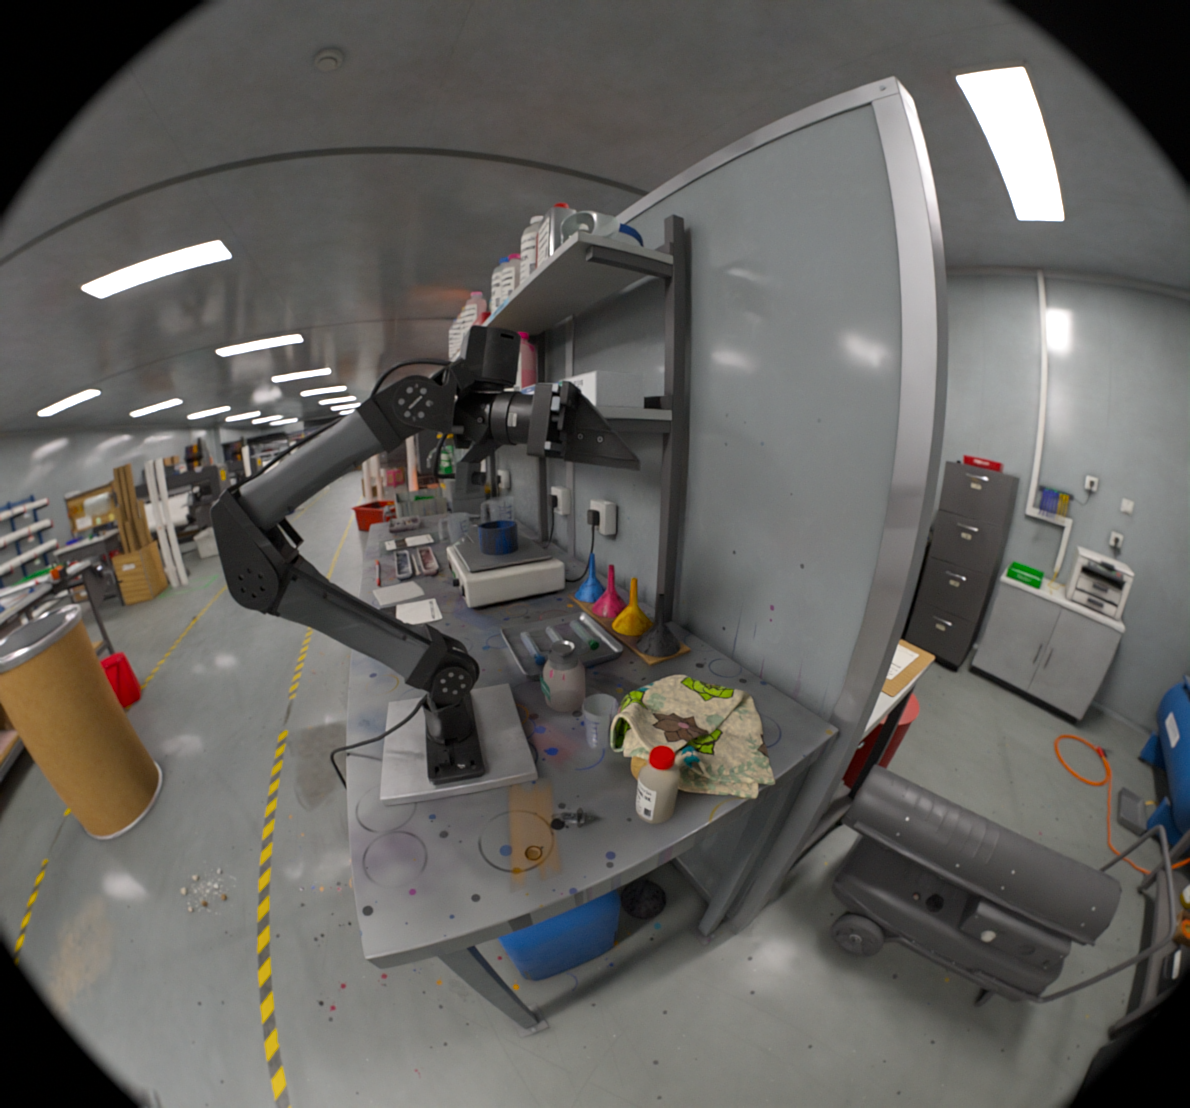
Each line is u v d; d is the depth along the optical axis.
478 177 1.452
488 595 0.941
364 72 0.507
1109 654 1.066
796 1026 0.545
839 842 1.108
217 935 0.557
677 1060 0.511
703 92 0.815
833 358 0.463
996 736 1.403
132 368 2.210
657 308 0.758
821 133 0.309
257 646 2.235
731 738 0.525
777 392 0.566
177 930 0.487
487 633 0.846
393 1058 0.438
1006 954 0.379
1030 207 0.680
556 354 1.229
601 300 0.934
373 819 0.389
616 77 0.765
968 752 1.362
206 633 2.311
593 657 0.761
